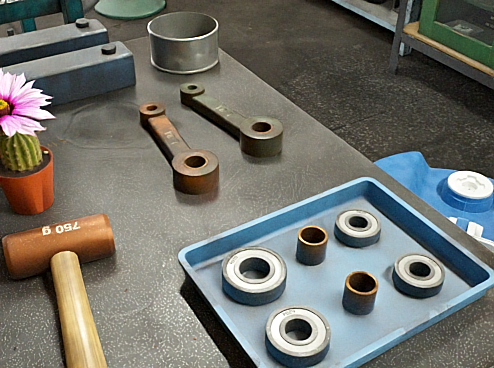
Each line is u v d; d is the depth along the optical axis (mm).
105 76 724
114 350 435
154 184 592
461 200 915
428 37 2392
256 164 619
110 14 3084
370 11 2863
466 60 2243
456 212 908
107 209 562
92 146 645
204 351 435
